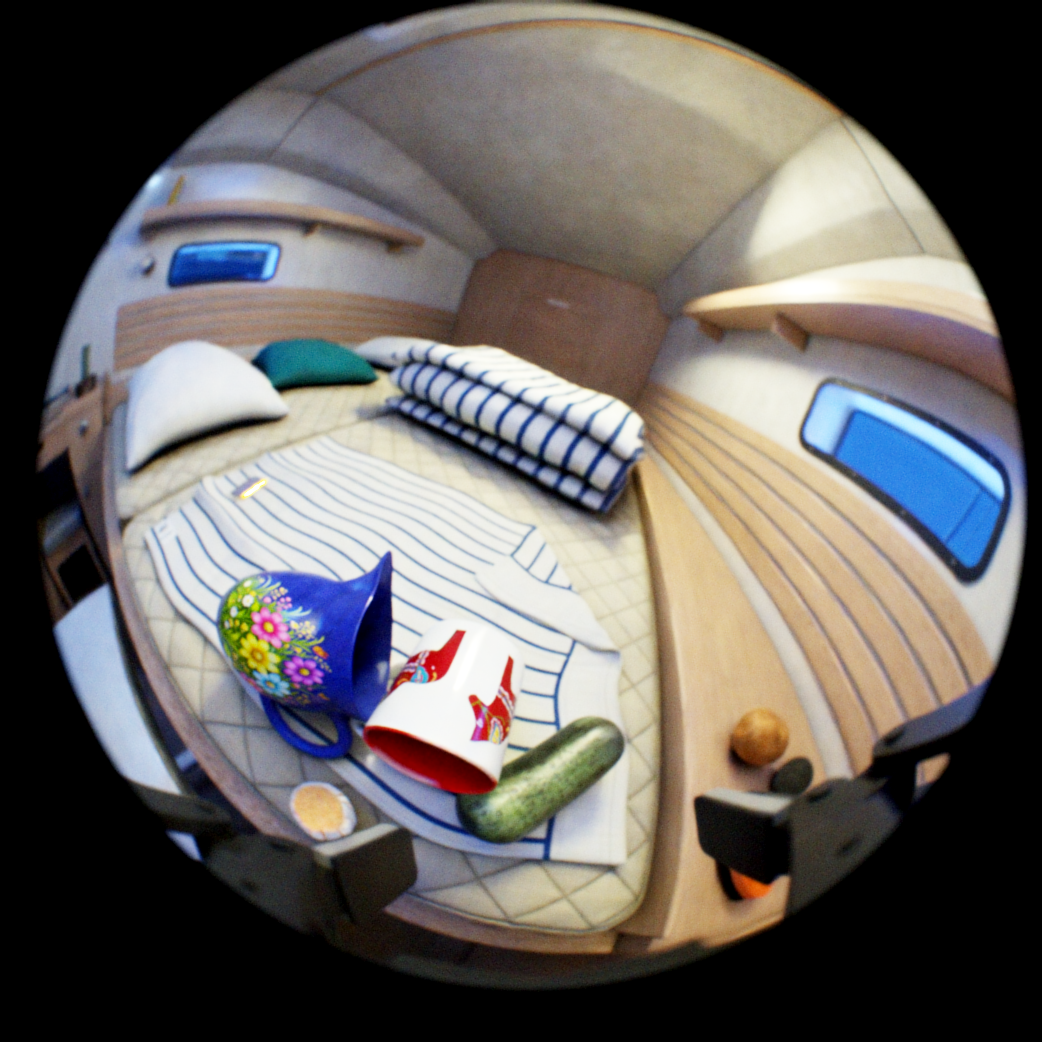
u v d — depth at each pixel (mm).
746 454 695
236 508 284
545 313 1639
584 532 555
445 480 550
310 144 363
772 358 636
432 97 333
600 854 119
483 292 1693
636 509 739
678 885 73
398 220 1058
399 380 671
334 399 712
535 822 117
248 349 865
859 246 218
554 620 343
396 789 138
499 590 357
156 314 352
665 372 1397
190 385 295
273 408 481
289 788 99
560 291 1570
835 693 245
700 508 860
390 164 692
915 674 109
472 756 112
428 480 516
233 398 384
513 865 108
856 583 294
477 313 1760
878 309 191
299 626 128
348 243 954
